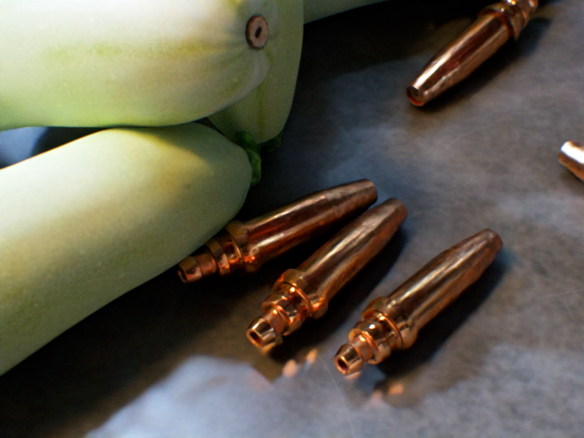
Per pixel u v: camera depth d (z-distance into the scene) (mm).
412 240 390
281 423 339
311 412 342
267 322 346
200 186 351
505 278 378
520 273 380
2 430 338
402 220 386
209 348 358
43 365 354
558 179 410
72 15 332
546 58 458
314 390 348
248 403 344
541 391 347
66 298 325
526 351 358
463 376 351
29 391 347
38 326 323
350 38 466
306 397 346
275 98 393
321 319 366
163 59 323
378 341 341
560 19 475
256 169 392
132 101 337
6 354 320
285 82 392
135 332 363
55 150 344
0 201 320
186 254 359
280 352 357
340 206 383
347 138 425
